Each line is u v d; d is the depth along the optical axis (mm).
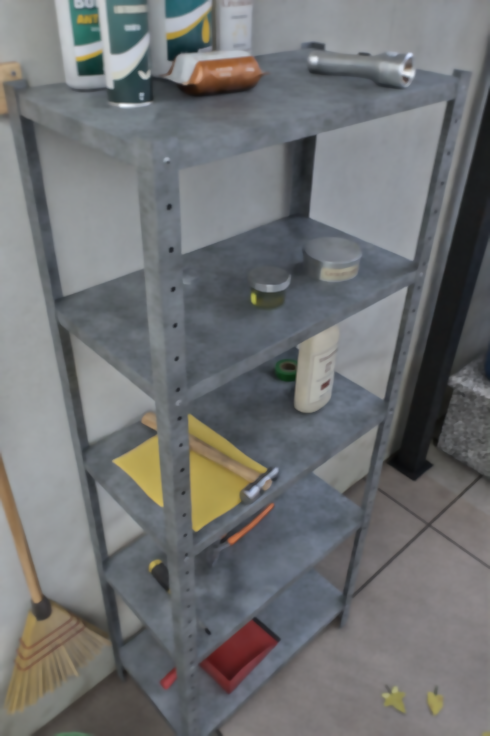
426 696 1679
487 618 1873
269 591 1364
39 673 1373
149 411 1308
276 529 1502
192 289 1035
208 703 1532
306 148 1233
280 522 1520
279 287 961
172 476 882
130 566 1405
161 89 824
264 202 1255
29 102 762
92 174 956
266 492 1123
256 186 1218
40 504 1211
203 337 918
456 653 1781
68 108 732
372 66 864
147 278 710
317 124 755
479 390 2202
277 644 1662
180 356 773
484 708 1658
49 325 1031
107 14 685
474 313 2349
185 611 1099
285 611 1741
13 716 1480
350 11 1175
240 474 1135
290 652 1644
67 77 799
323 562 2019
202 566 1411
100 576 1417
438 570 2007
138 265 1104
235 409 1309
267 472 1135
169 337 743
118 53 705
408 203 1645
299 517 1534
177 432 841
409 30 1320
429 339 2036
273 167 1226
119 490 1117
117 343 899
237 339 917
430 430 2256
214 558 1413
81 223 983
